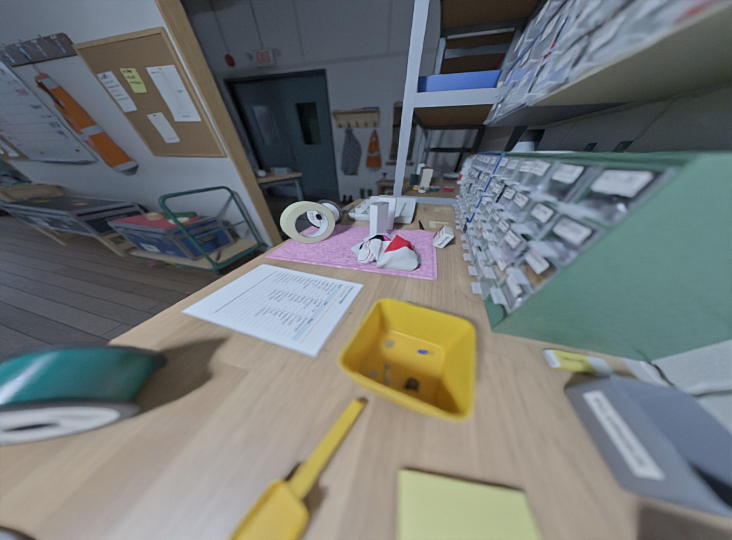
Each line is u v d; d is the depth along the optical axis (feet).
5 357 0.396
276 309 0.844
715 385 0.497
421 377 0.590
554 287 0.517
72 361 0.414
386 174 10.944
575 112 1.172
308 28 7.920
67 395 0.376
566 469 0.423
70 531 0.351
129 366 0.472
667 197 0.324
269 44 8.589
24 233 7.988
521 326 0.674
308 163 12.428
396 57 7.856
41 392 0.362
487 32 6.839
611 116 1.035
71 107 4.242
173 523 0.359
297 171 13.046
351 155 10.823
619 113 0.991
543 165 0.656
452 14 2.862
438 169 10.428
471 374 0.416
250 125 11.657
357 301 0.893
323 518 0.365
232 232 6.370
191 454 0.441
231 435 0.471
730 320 0.453
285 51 8.617
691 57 0.460
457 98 1.904
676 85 0.651
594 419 0.466
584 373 0.598
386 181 10.835
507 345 0.693
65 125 4.925
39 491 0.392
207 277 5.270
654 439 0.363
